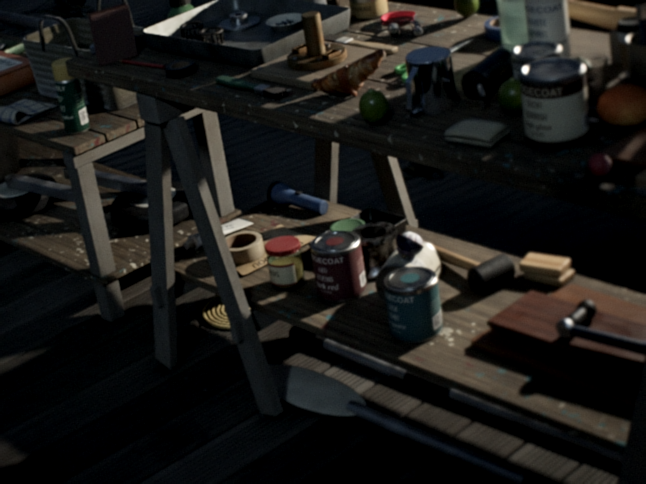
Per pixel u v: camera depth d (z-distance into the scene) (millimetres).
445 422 3014
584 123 2273
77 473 3092
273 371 3321
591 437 2411
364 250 3114
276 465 2984
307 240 3360
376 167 3408
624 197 2069
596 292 2843
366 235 3168
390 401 3137
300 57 2856
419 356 2775
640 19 2380
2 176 4490
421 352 2788
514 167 2238
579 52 2688
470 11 2990
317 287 3081
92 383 3466
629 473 2296
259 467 2989
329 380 3235
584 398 2516
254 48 3071
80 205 3646
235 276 3092
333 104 2664
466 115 2487
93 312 3826
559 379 2584
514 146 2317
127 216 3909
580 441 2801
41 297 3973
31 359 3636
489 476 2798
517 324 2731
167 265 3284
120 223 3933
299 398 3185
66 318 3821
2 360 3657
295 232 3412
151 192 3215
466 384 2644
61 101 3598
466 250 3167
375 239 3097
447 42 2887
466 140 2356
